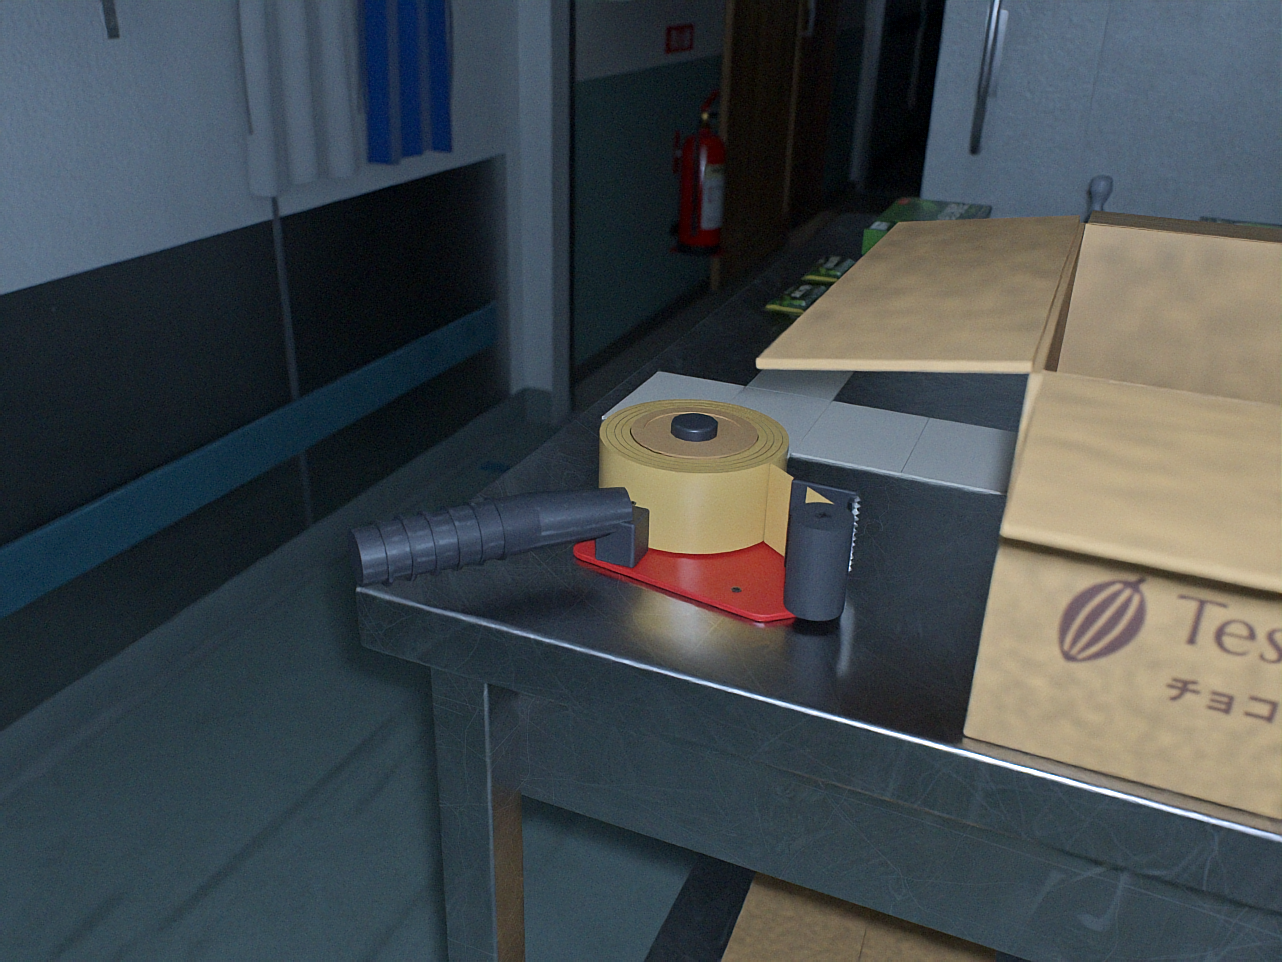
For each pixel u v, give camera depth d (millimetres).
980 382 915
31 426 1585
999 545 455
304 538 2216
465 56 2423
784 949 969
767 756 531
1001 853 566
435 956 1414
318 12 1929
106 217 1636
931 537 667
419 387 2502
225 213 1855
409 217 2342
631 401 850
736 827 630
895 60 6626
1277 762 444
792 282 1180
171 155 1726
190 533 1920
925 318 495
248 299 1943
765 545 643
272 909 1475
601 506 601
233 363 1938
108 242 1648
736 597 590
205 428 1905
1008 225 668
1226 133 2089
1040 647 465
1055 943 574
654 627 569
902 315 504
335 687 1918
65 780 1688
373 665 1980
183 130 1739
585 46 2932
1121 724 464
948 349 448
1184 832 460
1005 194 2282
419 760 1753
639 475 618
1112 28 2097
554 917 1476
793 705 515
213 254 1846
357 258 2205
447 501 2573
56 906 1469
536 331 2906
